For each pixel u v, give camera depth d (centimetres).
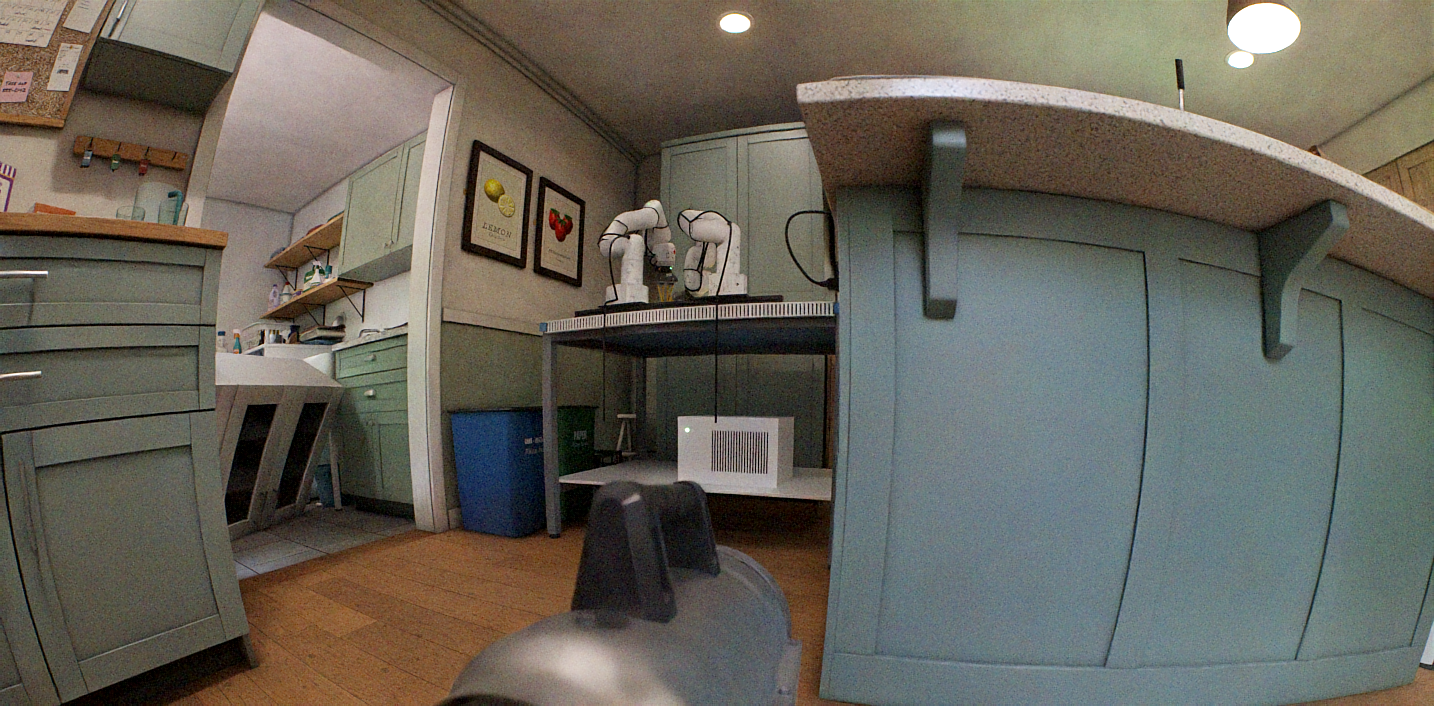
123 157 49.3
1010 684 71.4
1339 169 21.5
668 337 203.7
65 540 35.2
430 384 180.0
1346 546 44.1
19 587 25.5
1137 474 61.1
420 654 91.6
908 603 76.8
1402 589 36.3
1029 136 44.7
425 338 175.9
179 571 57.5
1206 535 57.3
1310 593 48.5
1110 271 57.8
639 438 255.6
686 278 180.8
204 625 61.4
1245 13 41.5
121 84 37.5
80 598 37.2
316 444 200.3
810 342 211.8
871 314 71.4
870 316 71.5
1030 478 67.6
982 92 39.6
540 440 195.7
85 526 39.2
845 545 78.2
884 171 62.3
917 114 45.7
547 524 188.1
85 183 42.2
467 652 95.1
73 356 34.6
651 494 38.3
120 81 36.5
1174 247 52.0
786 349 224.5
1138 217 53.5
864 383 73.4
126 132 47.7
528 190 217.0
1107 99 34.3
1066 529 66.5
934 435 71.8
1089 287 59.6
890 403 72.6
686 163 249.9
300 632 91.8
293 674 74.4
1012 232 61.8
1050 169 51.3
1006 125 43.7
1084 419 63.3
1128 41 119.8
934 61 183.5
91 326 36.8
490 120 183.2
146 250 43.6
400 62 130.6
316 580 125.3
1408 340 31.0
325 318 294.2
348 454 214.2
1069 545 66.6
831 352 218.0
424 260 171.4
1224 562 56.2
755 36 182.1
